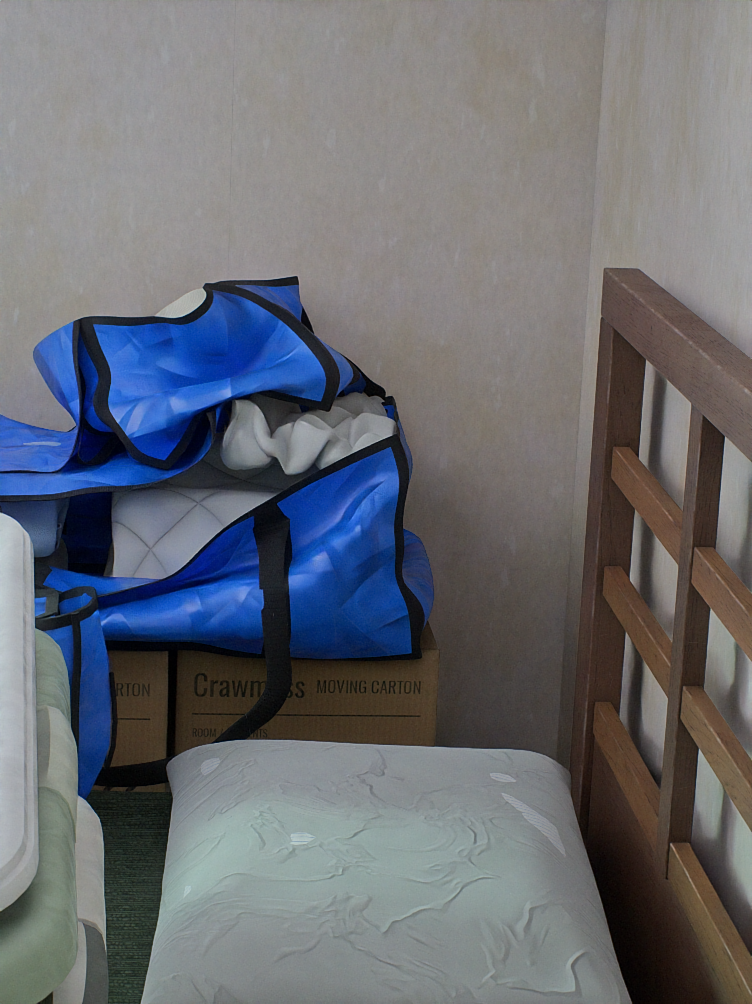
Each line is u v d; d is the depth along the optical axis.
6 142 3.267
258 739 3.083
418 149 3.321
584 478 3.393
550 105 3.322
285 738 3.086
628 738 2.825
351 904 2.326
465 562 3.485
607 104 3.276
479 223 3.356
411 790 2.600
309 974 2.252
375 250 3.353
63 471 3.041
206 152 3.295
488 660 3.528
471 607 3.504
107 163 3.287
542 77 3.311
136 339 3.046
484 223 3.357
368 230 3.344
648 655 2.643
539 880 2.403
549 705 3.555
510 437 3.442
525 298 3.390
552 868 2.447
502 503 3.466
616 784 2.821
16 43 3.234
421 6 3.270
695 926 2.395
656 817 2.587
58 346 3.089
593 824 2.959
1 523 1.853
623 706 3.087
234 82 3.274
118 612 2.929
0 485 2.974
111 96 3.264
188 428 3.022
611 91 3.249
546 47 3.301
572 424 3.445
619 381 2.848
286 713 3.077
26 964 1.309
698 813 2.661
